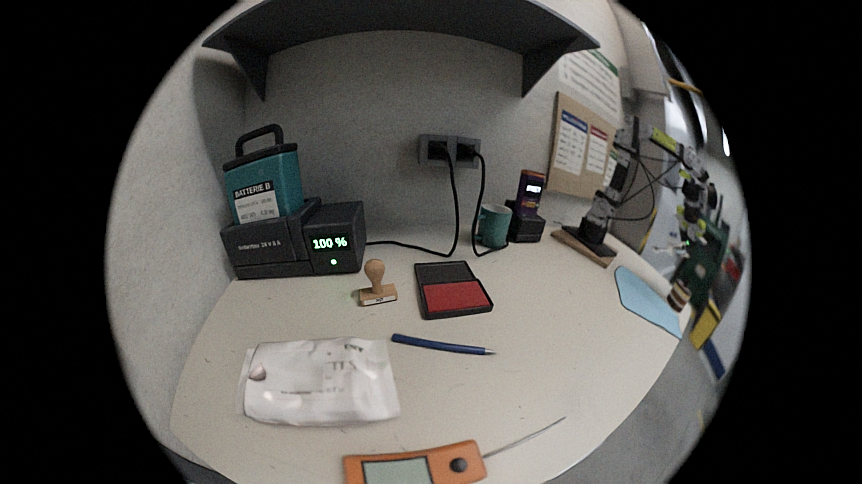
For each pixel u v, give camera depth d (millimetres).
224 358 176
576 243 526
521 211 507
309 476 94
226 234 266
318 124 379
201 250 236
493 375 219
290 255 326
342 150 434
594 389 176
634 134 260
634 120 236
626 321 270
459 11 168
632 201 575
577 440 124
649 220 494
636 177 516
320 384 149
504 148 497
